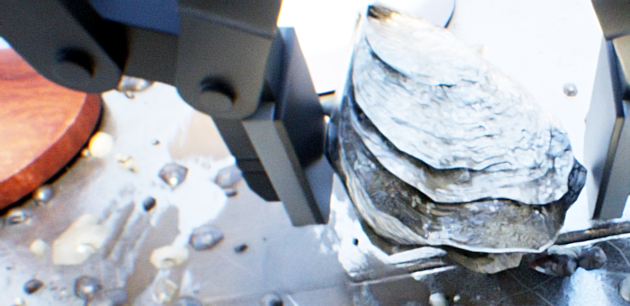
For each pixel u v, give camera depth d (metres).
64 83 0.105
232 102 0.109
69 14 0.094
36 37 0.097
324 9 0.195
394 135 0.125
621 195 0.144
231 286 0.158
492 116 0.143
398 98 0.131
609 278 0.150
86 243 0.168
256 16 0.090
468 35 0.216
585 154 0.159
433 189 0.125
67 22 0.095
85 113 0.195
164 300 0.156
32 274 0.166
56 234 0.174
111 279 0.163
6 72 0.192
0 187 0.177
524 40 0.211
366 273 0.157
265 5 0.089
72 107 0.192
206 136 0.194
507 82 0.153
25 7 0.093
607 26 0.096
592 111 0.147
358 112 0.129
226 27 0.098
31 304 0.160
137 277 0.162
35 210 0.181
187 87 0.108
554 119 0.154
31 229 0.176
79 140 0.192
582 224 0.161
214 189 0.180
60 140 0.186
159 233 0.171
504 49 0.209
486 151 0.136
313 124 0.139
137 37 0.105
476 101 0.143
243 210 0.173
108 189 0.183
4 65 0.194
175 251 0.164
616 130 0.125
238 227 0.170
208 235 0.166
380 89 0.131
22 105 0.187
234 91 0.109
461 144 0.135
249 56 0.103
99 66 0.103
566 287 0.150
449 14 0.219
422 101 0.133
